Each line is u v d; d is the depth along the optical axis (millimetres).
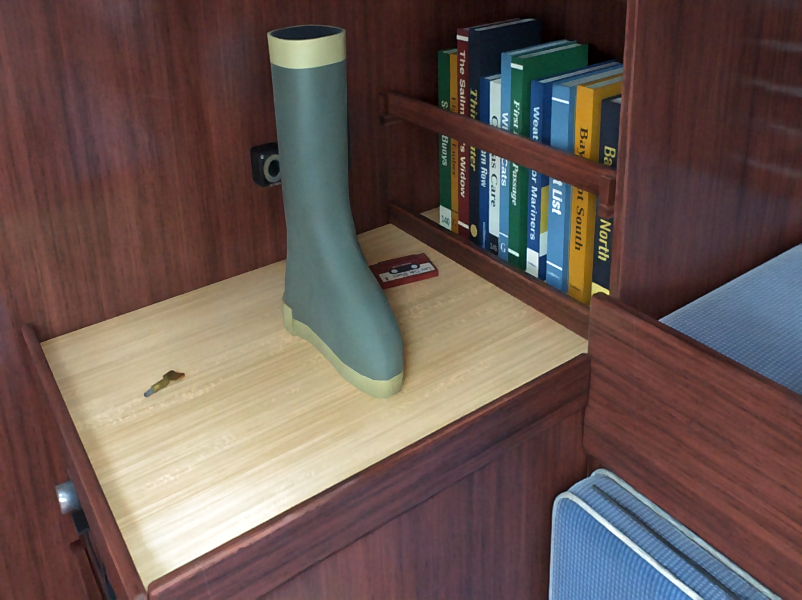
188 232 1189
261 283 1225
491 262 1173
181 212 1174
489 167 1221
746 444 782
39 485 1151
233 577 704
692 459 846
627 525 904
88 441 895
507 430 883
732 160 1041
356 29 1272
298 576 769
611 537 895
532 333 1057
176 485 822
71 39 1023
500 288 1169
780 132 1095
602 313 916
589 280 1101
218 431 900
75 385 997
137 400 961
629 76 881
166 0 1082
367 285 975
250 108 1197
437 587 902
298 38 1000
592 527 917
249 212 1241
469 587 938
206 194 1190
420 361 1009
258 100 1201
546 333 1056
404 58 1342
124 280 1148
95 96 1059
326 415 917
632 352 888
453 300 1148
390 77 1335
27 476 1137
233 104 1179
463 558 917
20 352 1086
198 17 1114
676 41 906
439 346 1039
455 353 1022
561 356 1005
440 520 875
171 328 1113
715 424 810
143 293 1171
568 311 1050
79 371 1025
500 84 1158
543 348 1023
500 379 966
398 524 836
